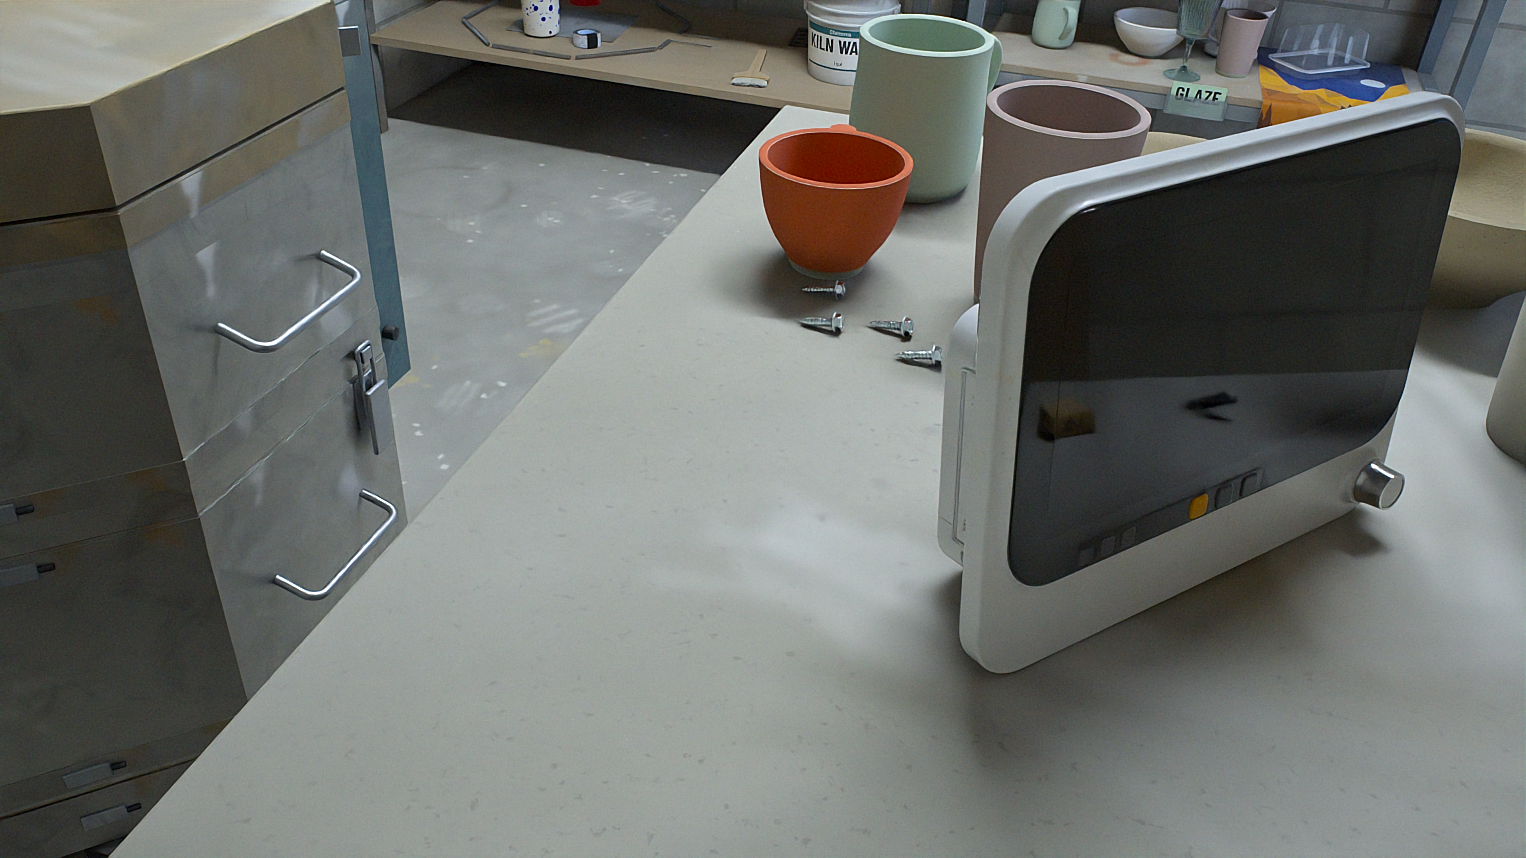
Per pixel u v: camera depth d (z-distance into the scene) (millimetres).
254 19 830
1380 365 494
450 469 1727
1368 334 479
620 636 455
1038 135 591
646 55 2600
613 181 2589
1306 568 508
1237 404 449
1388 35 2536
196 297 807
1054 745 422
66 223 715
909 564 497
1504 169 750
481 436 1797
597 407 580
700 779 402
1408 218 462
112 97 703
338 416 996
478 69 3133
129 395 787
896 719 428
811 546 503
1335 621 482
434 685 430
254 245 852
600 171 2630
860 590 483
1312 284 445
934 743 420
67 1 842
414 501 1663
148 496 830
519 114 2885
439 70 3029
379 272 1331
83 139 696
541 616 461
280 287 890
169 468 825
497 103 2938
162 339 785
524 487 526
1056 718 432
